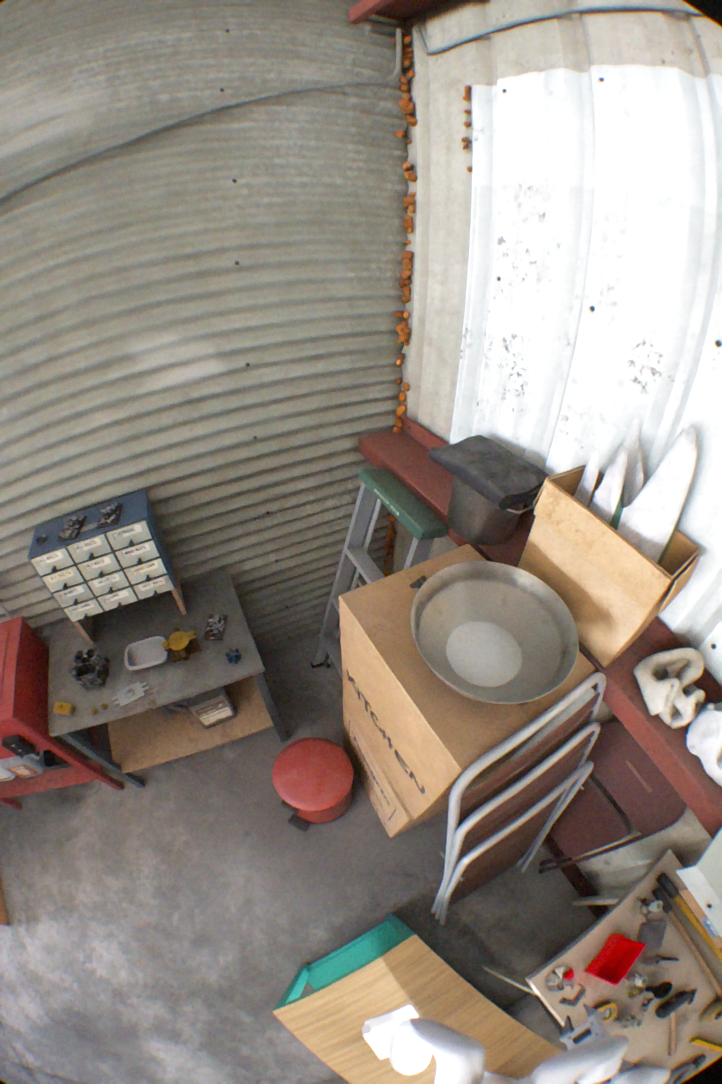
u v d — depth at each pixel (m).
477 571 0.819
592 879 1.034
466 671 0.727
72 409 0.982
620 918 0.514
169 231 0.793
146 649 1.288
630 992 0.291
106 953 0.802
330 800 1.194
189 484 1.350
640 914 0.476
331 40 0.468
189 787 1.545
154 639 1.295
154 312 0.944
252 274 0.998
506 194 0.675
